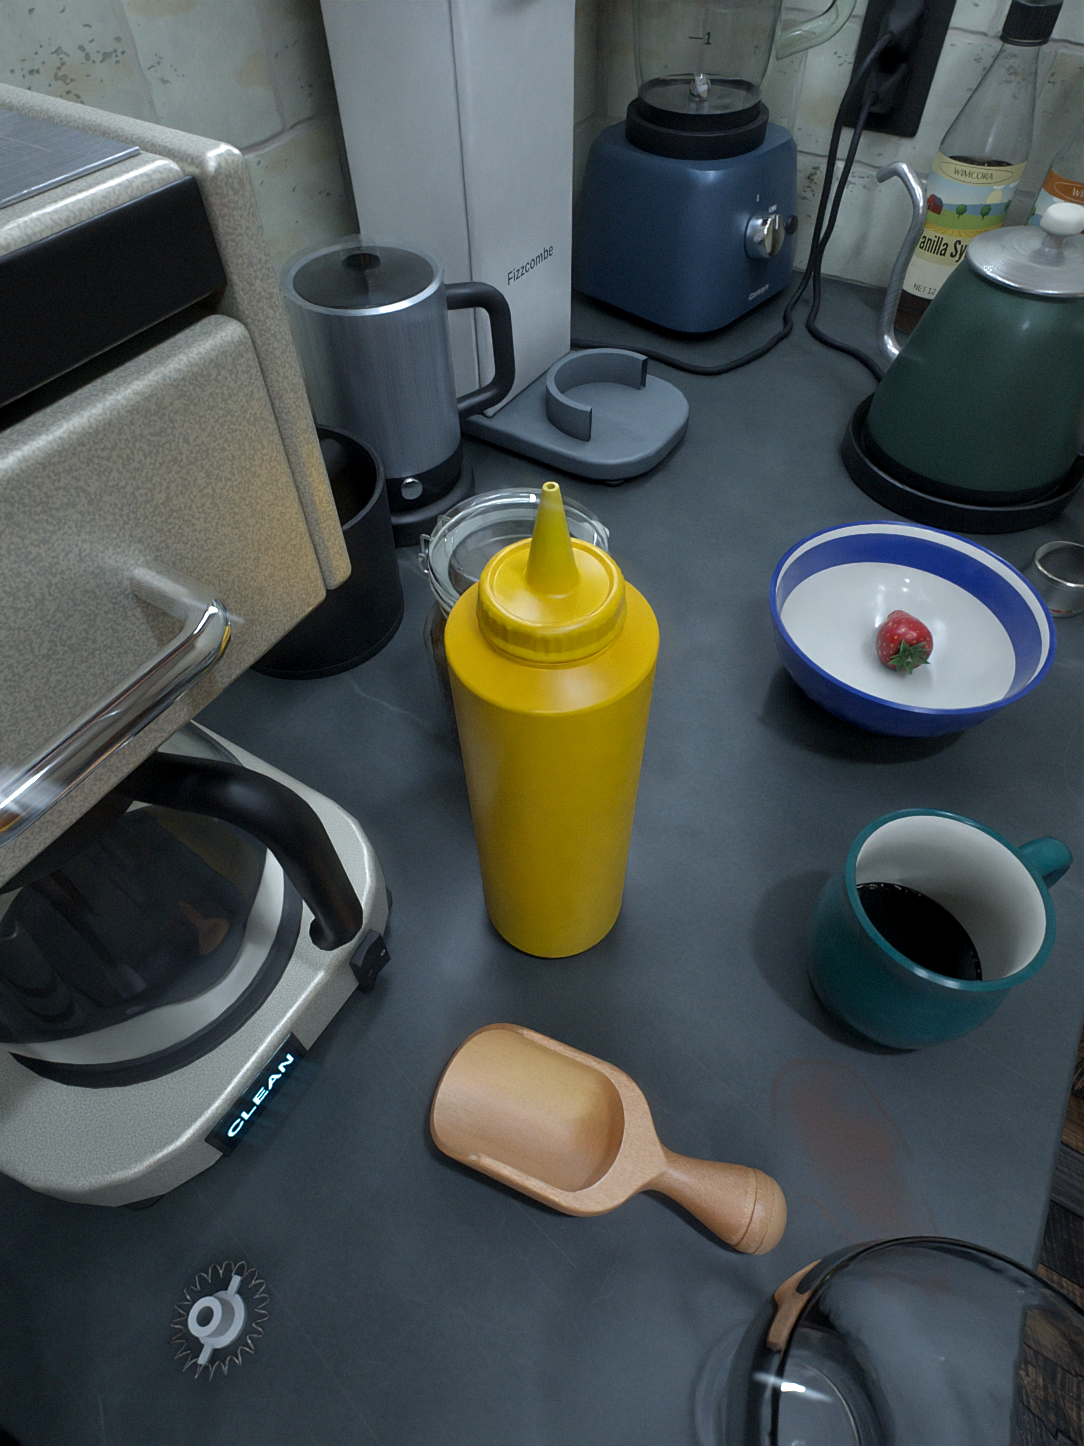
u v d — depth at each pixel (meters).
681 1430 0.305
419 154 0.542
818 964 0.372
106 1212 0.349
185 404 0.179
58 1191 0.317
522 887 0.354
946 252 0.723
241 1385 0.314
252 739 0.500
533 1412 0.308
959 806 0.467
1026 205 0.741
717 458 0.672
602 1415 0.307
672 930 0.423
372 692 0.522
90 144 0.165
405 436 0.546
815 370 0.753
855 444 0.643
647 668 0.266
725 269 0.738
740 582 0.582
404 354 0.505
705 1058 0.384
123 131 0.174
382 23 0.498
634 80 0.832
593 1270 0.334
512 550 0.269
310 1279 0.333
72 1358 0.319
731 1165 0.335
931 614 0.528
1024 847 0.359
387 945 0.419
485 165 0.536
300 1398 0.311
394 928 0.424
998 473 0.583
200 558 0.200
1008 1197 0.349
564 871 0.338
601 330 0.801
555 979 0.407
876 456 0.635
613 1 0.796
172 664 0.168
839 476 0.656
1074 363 0.540
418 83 0.510
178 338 0.179
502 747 0.276
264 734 0.502
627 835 0.353
